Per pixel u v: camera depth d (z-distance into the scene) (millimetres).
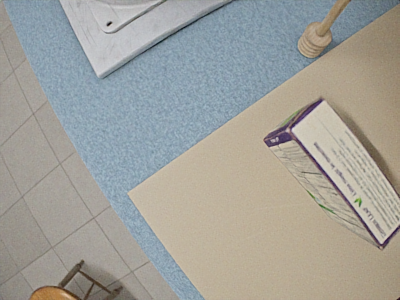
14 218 1147
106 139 205
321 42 168
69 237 1118
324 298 187
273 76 196
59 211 1126
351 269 186
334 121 121
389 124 187
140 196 201
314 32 169
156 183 200
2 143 1163
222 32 200
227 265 194
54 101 211
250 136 196
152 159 202
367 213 118
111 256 1100
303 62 195
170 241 198
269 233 193
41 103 1149
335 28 193
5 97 1170
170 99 202
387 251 184
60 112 210
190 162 199
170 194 199
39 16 215
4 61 1179
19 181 1148
